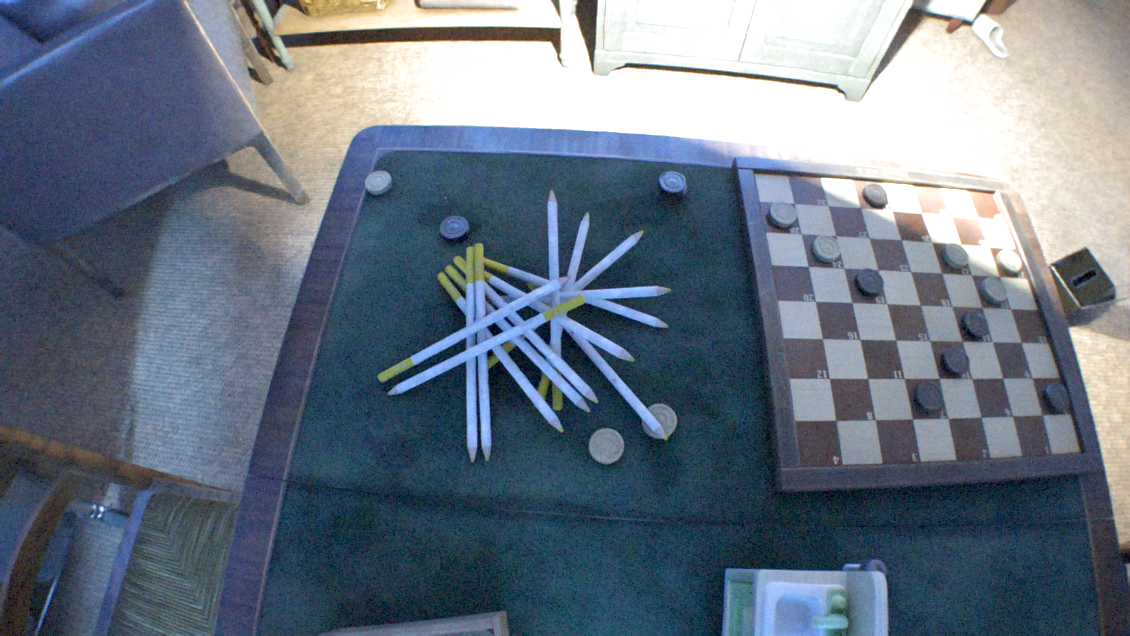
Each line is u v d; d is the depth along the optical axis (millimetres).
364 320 503
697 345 485
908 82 1679
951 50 1776
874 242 518
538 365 455
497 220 549
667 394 466
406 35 1801
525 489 434
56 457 554
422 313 505
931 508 413
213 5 1246
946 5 1694
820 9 1345
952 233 523
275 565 407
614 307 492
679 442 448
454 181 573
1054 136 1586
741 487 430
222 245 1424
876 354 465
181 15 873
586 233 509
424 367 481
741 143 591
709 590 396
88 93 876
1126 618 354
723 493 428
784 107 1607
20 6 1000
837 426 438
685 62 1583
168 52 913
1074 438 421
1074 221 1419
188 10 876
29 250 1455
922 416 438
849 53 1466
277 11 1746
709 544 411
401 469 442
